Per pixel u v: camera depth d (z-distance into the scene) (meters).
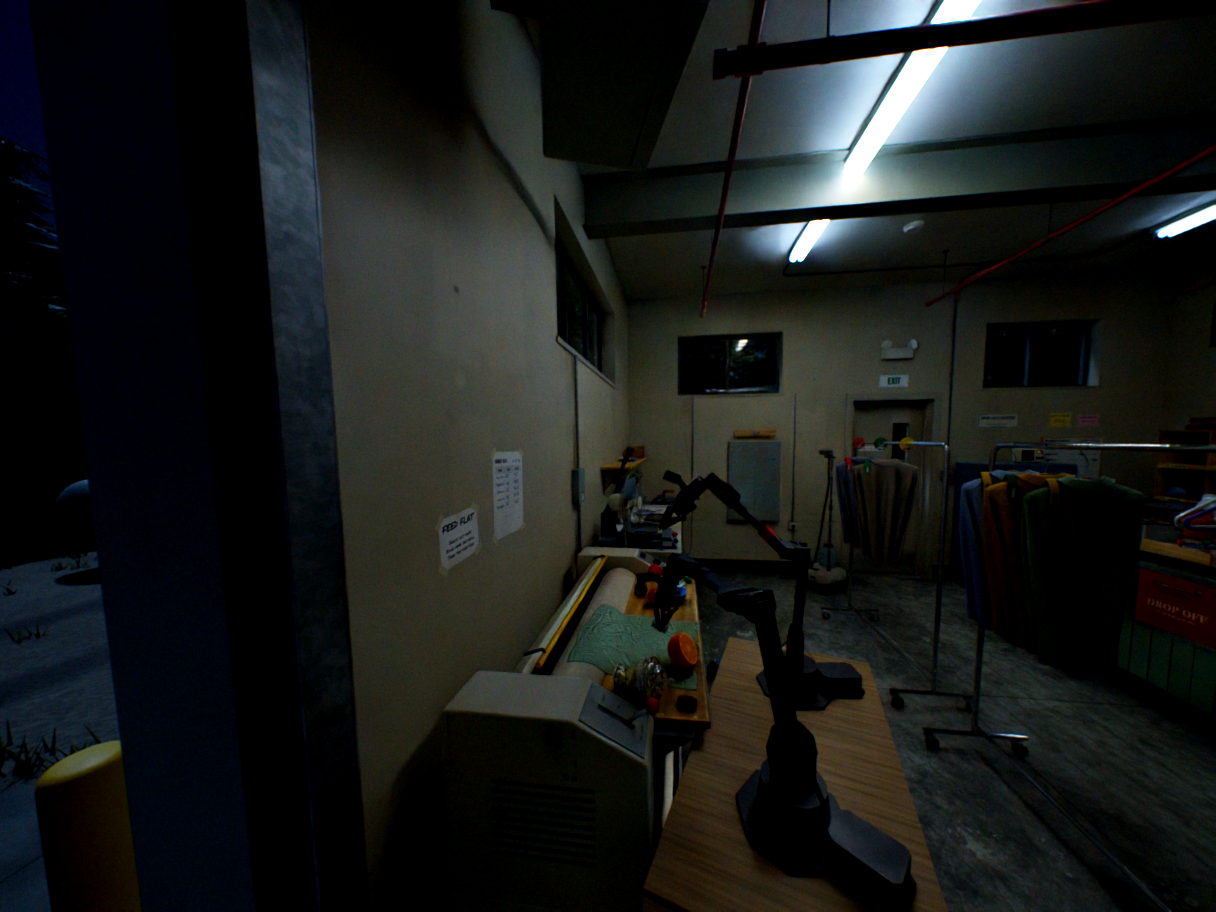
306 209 0.525
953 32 1.197
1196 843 1.524
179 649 0.535
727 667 1.279
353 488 0.724
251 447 0.544
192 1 0.478
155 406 0.507
